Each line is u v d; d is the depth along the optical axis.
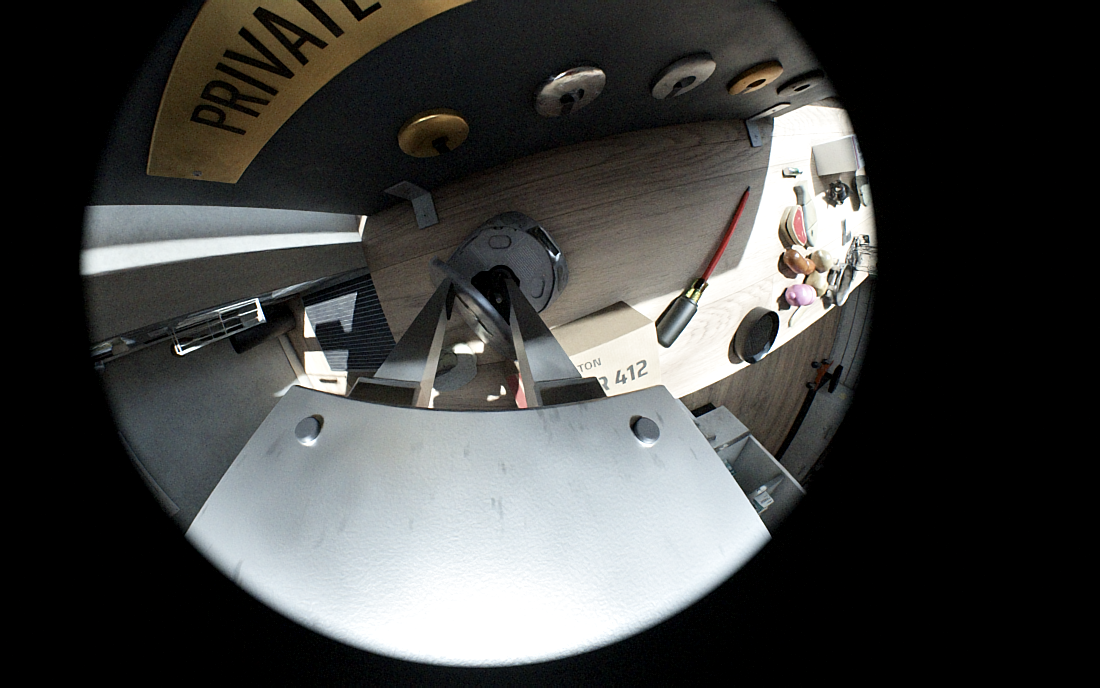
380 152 0.124
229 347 0.862
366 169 0.139
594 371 0.175
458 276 0.135
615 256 0.217
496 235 0.225
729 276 0.184
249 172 0.077
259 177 0.085
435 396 0.304
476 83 0.085
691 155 0.173
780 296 0.159
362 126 0.091
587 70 0.078
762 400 0.667
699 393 0.787
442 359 0.252
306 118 0.067
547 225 0.227
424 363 0.073
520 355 0.088
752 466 0.353
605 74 0.087
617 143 0.193
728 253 0.180
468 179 0.235
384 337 1.091
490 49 0.065
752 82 0.060
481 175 0.231
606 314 0.213
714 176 0.169
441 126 0.108
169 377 0.435
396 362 0.072
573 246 0.225
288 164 0.090
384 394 0.055
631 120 0.153
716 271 0.188
